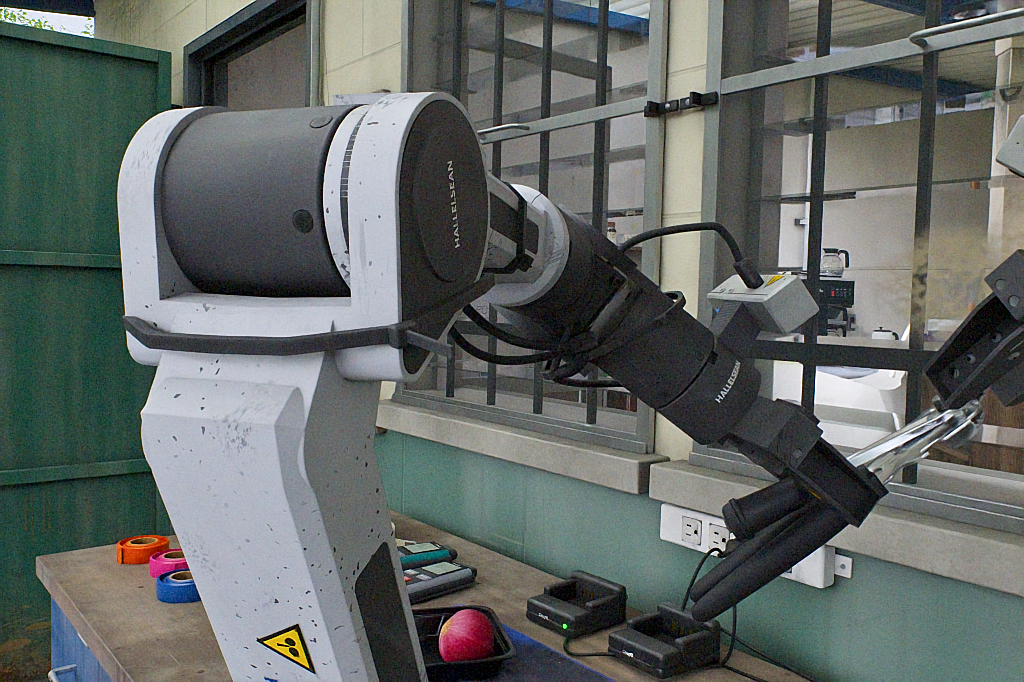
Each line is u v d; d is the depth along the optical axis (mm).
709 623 975
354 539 237
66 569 1255
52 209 2584
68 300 2624
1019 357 428
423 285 228
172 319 240
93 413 2685
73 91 2599
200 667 941
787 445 439
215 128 242
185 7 2782
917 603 942
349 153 220
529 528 1461
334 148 223
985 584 820
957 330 435
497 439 1412
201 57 2800
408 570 1196
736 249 489
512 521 1497
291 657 245
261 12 2331
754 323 496
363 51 1879
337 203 220
